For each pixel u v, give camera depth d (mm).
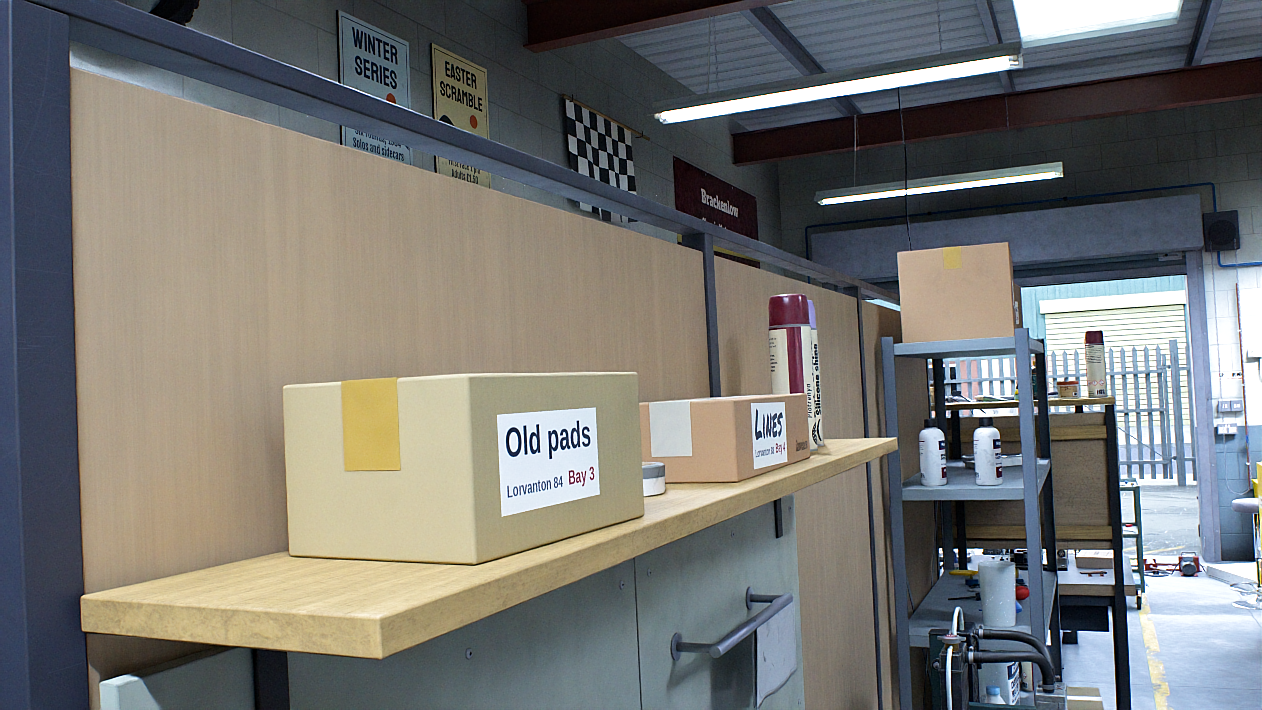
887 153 9555
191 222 696
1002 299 2776
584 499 761
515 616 976
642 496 846
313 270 806
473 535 637
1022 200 9056
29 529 570
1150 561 8213
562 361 1176
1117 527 3505
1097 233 8434
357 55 4206
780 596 1587
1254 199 8296
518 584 618
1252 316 8296
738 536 1583
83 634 597
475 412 645
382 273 885
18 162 577
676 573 1347
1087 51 7315
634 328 1366
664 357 1455
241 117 744
